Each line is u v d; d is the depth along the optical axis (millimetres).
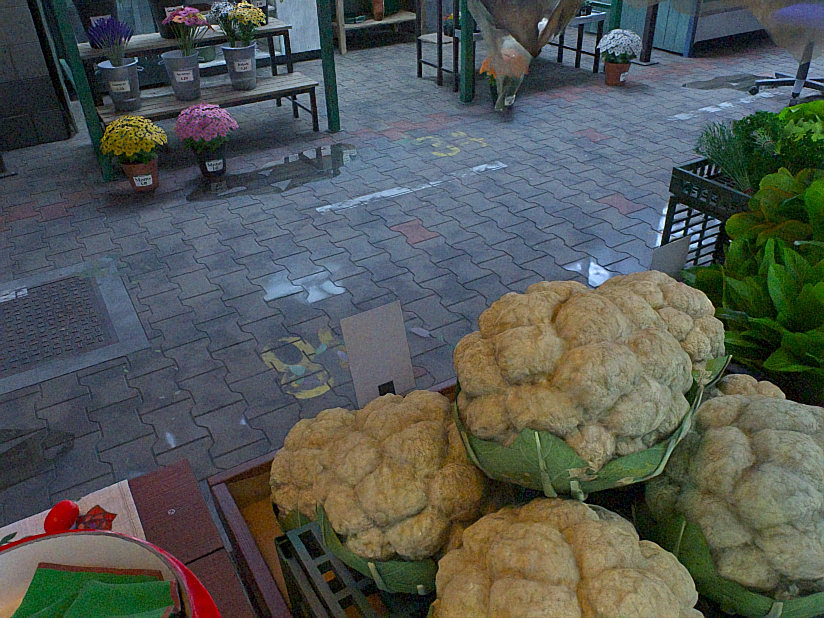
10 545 618
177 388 2184
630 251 2843
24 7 3851
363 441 509
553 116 4356
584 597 367
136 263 2890
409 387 908
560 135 4055
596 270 2722
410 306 2544
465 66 4489
